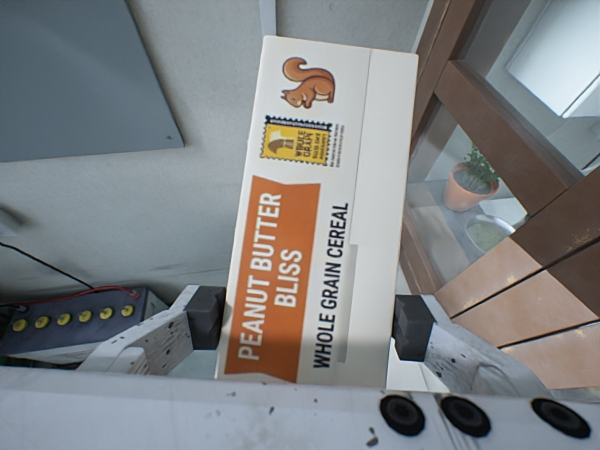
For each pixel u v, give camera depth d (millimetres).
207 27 446
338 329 98
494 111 346
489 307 391
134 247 948
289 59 106
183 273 1167
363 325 99
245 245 100
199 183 737
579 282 270
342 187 102
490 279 383
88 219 793
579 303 273
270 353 97
